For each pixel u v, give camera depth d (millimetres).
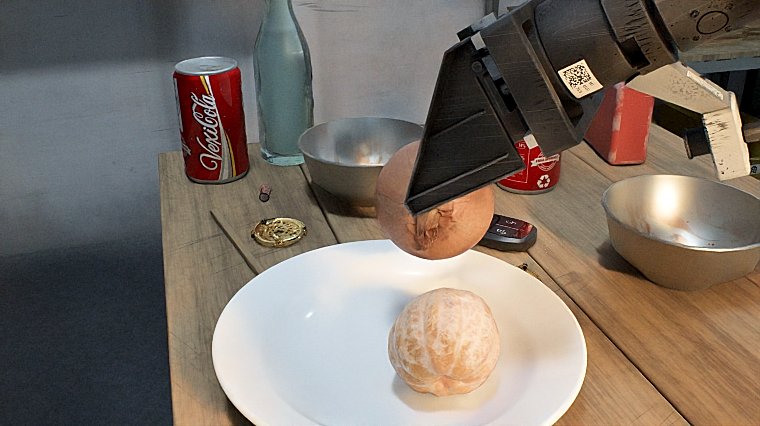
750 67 1950
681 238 627
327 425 416
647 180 630
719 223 618
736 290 574
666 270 542
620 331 527
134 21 1951
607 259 619
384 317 527
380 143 774
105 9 1918
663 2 343
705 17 341
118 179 2120
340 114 2228
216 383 480
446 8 2179
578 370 429
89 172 2088
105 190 2123
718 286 579
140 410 1529
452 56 377
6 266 2063
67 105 1994
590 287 580
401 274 547
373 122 771
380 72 2206
